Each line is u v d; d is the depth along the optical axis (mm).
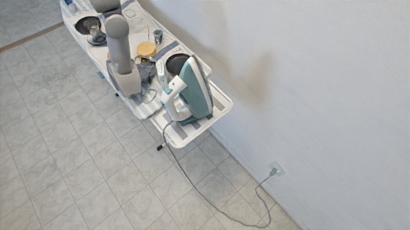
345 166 664
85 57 2050
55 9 2414
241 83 864
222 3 661
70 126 1686
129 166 1525
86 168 1520
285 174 1054
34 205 1404
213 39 830
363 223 775
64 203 1407
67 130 1669
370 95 461
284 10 502
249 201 1404
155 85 799
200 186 1454
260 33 610
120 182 1471
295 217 1291
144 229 1329
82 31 946
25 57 2054
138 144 1607
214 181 1470
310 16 461
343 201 791
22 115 1738
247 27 638
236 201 1405
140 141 1619
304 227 1267
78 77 1929
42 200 1418
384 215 660
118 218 1360
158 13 1097
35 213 1380
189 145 1601
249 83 817
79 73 1952
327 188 824
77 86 1879
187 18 891
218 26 752
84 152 1579
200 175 1491
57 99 1813
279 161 1019
